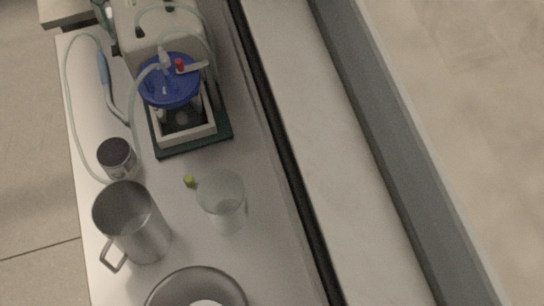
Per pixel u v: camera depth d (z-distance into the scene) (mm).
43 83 2423
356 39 972
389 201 873
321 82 983
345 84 963
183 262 1114
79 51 1379
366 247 842
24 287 2012
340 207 874
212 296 1051
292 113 958
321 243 1043
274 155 1107
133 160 1184
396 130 885
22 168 2237
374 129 889
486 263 830
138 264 1119
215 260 1112
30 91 2409
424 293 805
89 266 1124
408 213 821
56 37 1404
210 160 1215
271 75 997
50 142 2284
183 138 1204
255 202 1162
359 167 903
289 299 1066
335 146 923
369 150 916
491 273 823
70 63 1363
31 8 2628
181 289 1028
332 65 998
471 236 850
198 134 1207
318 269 1024
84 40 1393
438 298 784
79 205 1188
